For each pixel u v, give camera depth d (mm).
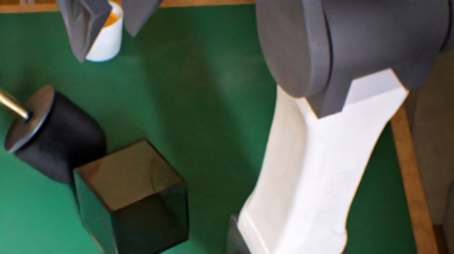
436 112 1725
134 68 1156
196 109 1092
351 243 930
